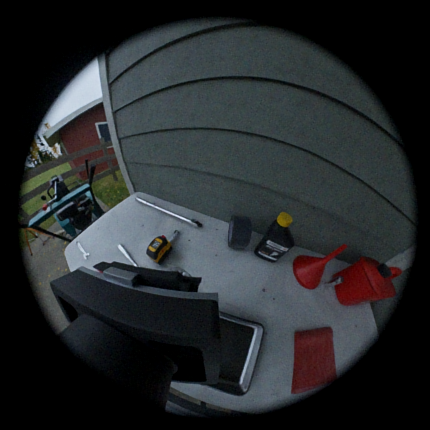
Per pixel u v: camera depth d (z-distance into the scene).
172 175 0.426
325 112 0.121
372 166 0.118
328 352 0.096
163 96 0.213
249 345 0.154
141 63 0.127
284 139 0.205
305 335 0.146
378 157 0.097
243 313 0.219
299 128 0.173
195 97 0.202
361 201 0.182
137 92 0.202
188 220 0.434
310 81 0.091
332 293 0.232
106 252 0.277
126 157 0.448
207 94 0.190
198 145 0.305
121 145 0.408
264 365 0.114
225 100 0.191
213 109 0.215
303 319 0.189
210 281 0.283
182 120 0.256
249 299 0.249
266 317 0.208
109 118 0.292
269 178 0.290
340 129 0.125
